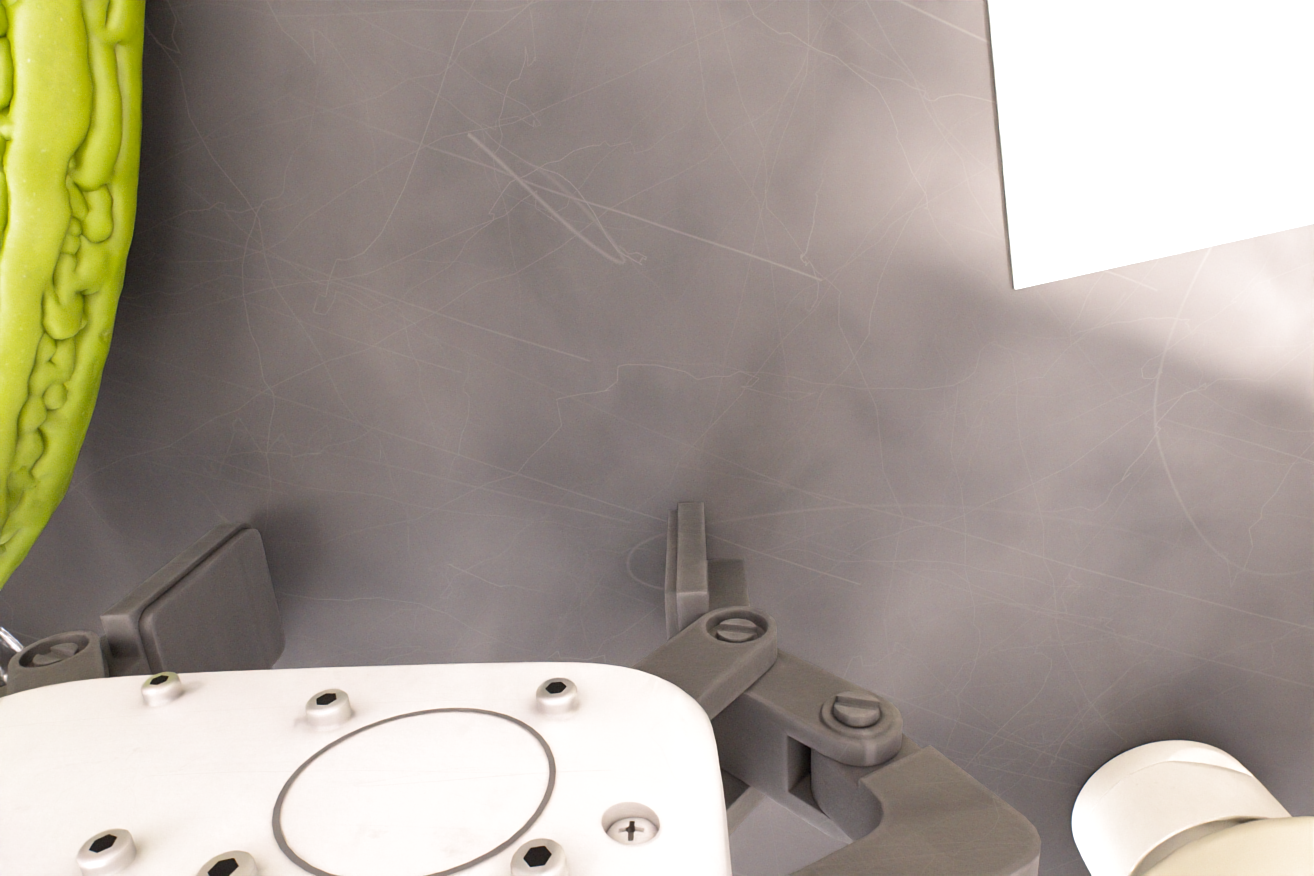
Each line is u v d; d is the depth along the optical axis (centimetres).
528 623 18.4
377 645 18.7
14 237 12.7
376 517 17.7
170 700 10.2
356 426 17.0
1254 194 14.8
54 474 14.6
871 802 10.2
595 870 7.2
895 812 9.8
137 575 18.4
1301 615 17.6
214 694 10.3
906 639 18.1
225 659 15.8
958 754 19.1
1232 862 15.4
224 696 10.2
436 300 16.1
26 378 13.5
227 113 15.1
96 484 17.7
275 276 16.1
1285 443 16.4
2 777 8.8
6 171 12.4
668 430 16.8
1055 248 15.2
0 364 13.2
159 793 8.3
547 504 17.4
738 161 15.0
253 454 17.3
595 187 15.3
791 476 17.0
